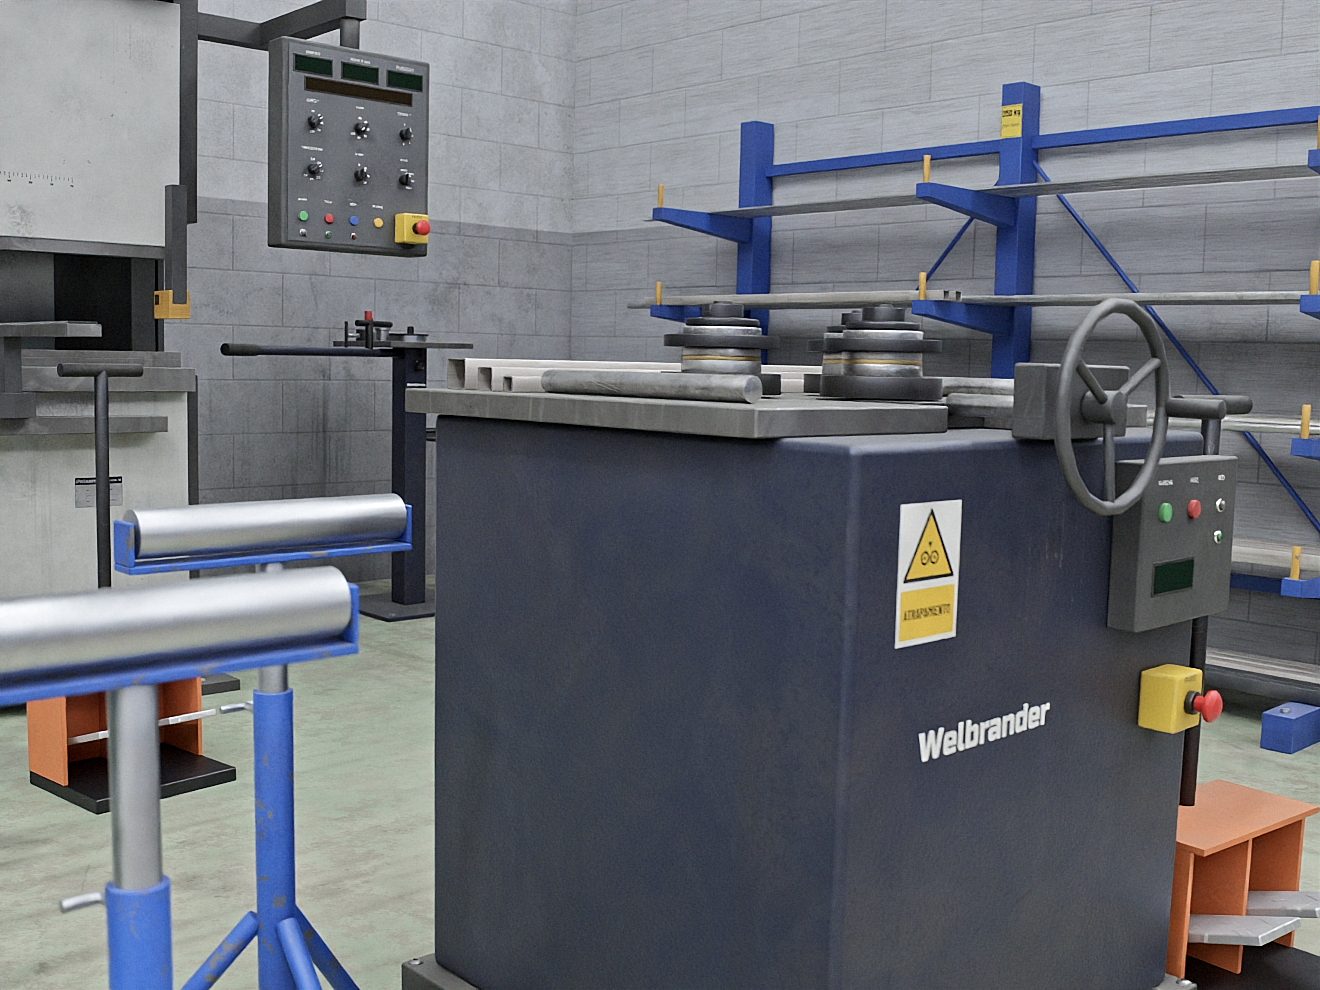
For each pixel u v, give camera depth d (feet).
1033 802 5.025
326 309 17.136
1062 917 5.261
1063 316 14.005
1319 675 11.368
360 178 11.048
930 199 13.082
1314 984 6.323
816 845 4.328
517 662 5.444
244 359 16.442
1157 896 5.818
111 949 2.899
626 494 4.910
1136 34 13.229
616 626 4.988
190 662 2.957
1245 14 12.421
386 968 6.561
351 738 10.528
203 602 2.918
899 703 4.393
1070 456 4.545
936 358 15.196
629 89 18.665
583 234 19.535
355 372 17.502
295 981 4.607
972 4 14.588
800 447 4.299
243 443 16.533
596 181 19.268
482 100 18.442
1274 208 12.340
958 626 4.582
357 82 11.008
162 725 9.131
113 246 10.963
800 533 4.312
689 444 4.659
